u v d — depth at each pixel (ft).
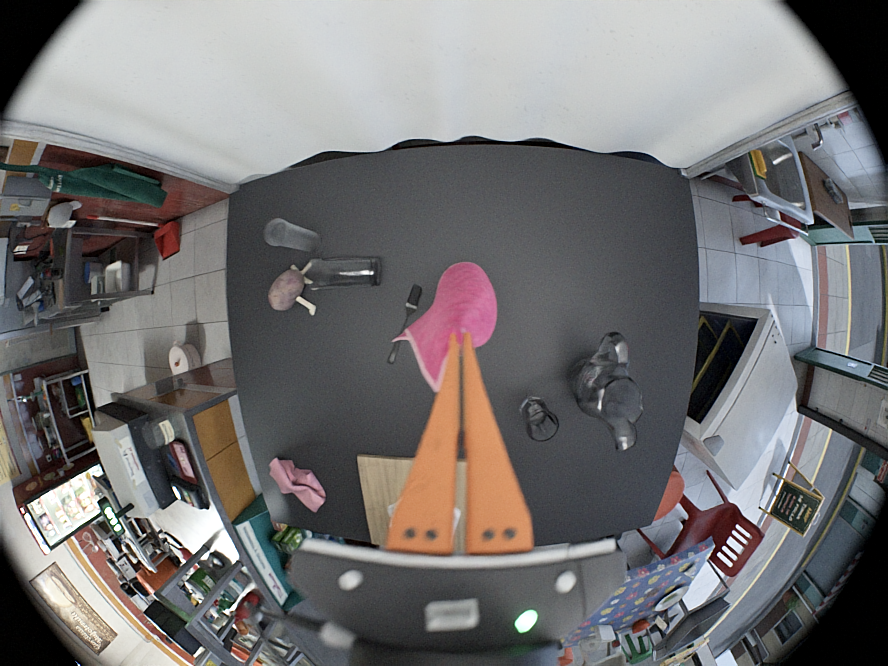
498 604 0.202
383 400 2.257
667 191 1.784
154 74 0.547
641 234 1.874
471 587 0.221
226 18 0.468
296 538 3.321
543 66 1.010
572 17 0.630
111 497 3.499
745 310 2.045
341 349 2.239
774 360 1.699
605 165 1.833
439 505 0.317
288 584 3.249
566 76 1.088
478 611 0.198
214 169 1.784
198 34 0.490
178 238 5.221
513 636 0.170
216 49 0.639
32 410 3.512
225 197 4.928
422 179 2.008
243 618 2.148
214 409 2.760
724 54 0.393
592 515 2.216
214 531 2.448
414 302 2.119
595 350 2.036
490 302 1.104
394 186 2.036
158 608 1.213
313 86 1.116
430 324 0.921
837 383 2.340
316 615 3.560
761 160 1.309
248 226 2.197
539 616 0.184
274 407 2.386
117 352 6.121
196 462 2.282
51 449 4.194
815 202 1.336
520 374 2.120
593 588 0.196
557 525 2.262
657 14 0.412
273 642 2.922
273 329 2.286
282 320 2.266
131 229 4.629
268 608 2.642
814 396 3.341
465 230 2.029
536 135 1.838
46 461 3.656
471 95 1.394
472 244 2.037
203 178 1.766
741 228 3.857
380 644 0.172
